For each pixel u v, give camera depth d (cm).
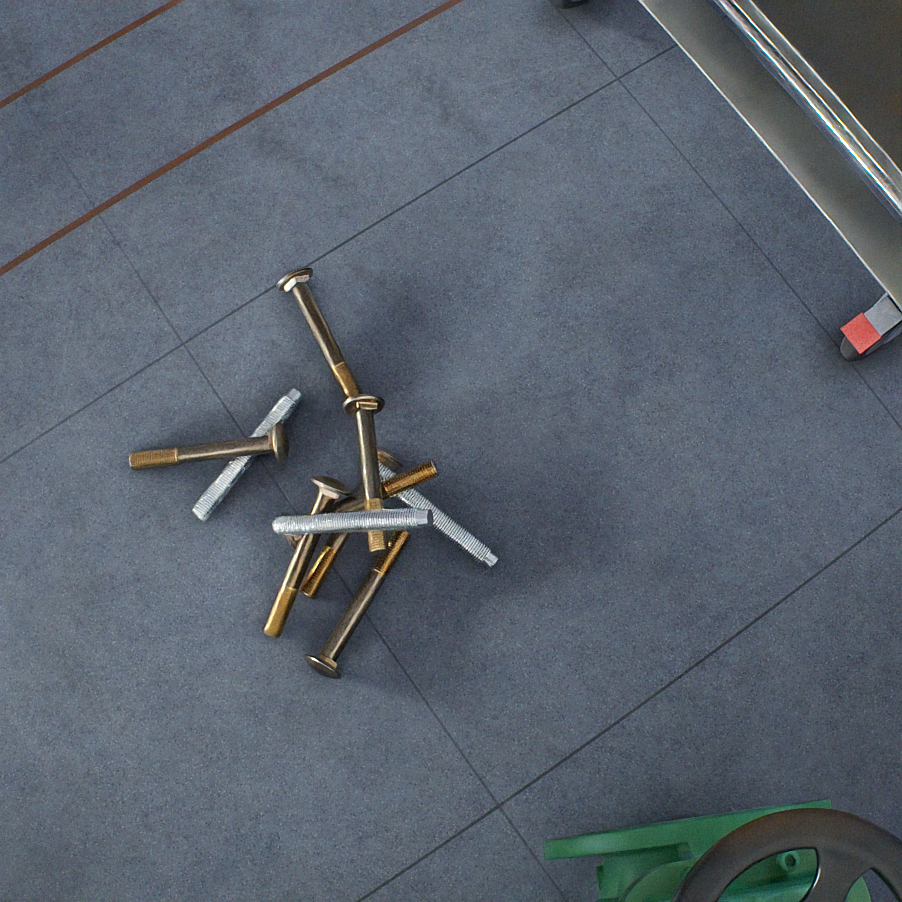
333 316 143.1
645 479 138.6
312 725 130.8
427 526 136.8
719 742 131.0
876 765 130.4
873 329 132.9
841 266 145.9
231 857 126.9
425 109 150.5
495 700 131.9
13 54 152.1
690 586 135.4
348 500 132.6
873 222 133.0
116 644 132.7
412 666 132.7
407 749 130.3
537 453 139.2
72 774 128.8
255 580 134.9
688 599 135.1
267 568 135.2
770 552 136.6
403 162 148.5
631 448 139.5
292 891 126.1
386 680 132.2
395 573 135.3
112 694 131.2
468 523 136.9
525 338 142.7
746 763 130.4
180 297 143.4
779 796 129.5
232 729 130.5
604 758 130.4
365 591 132.4
